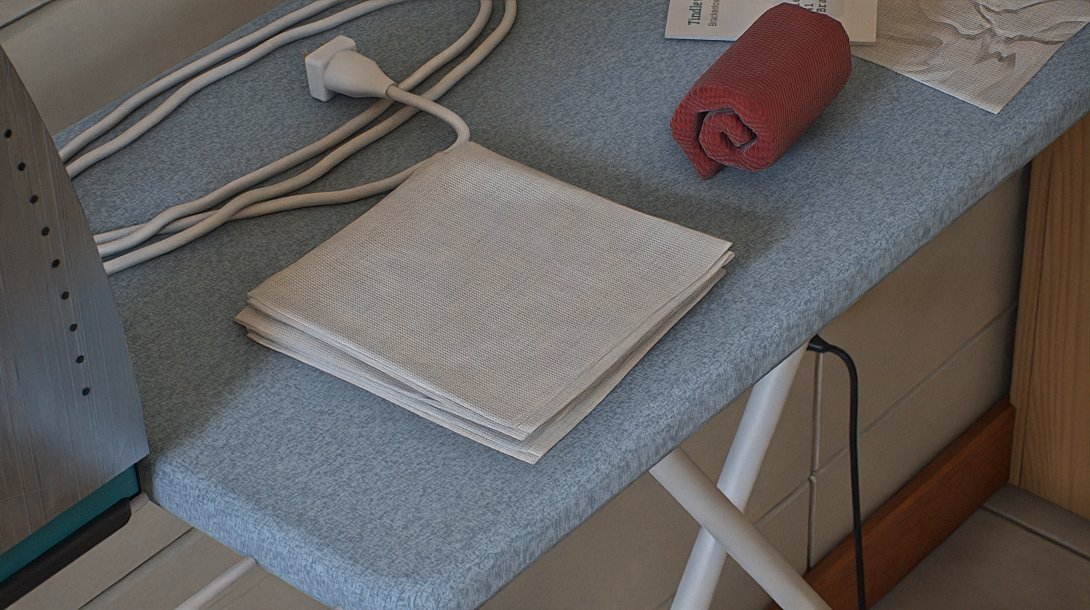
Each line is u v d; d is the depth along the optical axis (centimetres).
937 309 227.2
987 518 244.4
